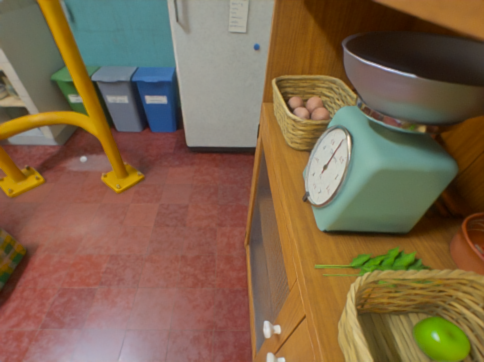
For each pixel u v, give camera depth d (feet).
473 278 0.826
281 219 1.536
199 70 4.696
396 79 0.721
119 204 5.102
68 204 5.083
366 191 1.007
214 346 3.307
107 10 5.751
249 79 4.819
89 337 3.365
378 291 0.885
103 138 4.668
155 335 3.391
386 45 1.076
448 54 1.025
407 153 0.933
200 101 5.154
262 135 2.353
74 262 4.158
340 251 1.206
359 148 1.010
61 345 3.294
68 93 6.210
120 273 4.028
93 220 4.798
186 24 4.149
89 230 4.628
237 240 4.509
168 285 3.895
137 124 6.908
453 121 0.817
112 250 4.329
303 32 1.934
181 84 4.893
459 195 1.493
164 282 3.929
